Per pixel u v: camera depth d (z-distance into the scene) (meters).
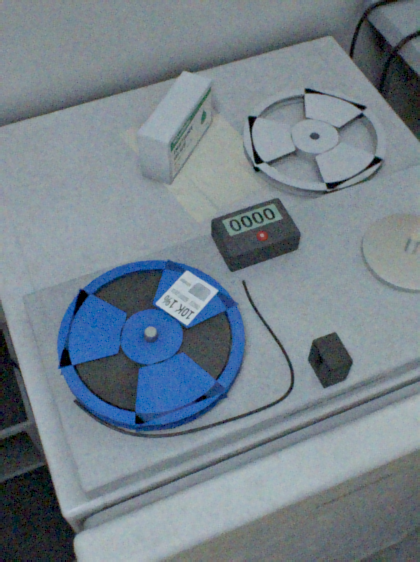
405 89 1.001
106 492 0.587
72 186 0.791
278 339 0.639
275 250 0.681
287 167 0.805
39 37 0.783
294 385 0.615
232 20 0.873
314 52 0.922
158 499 0.605
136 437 0.589
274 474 0.604
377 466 0.617
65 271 0.724
